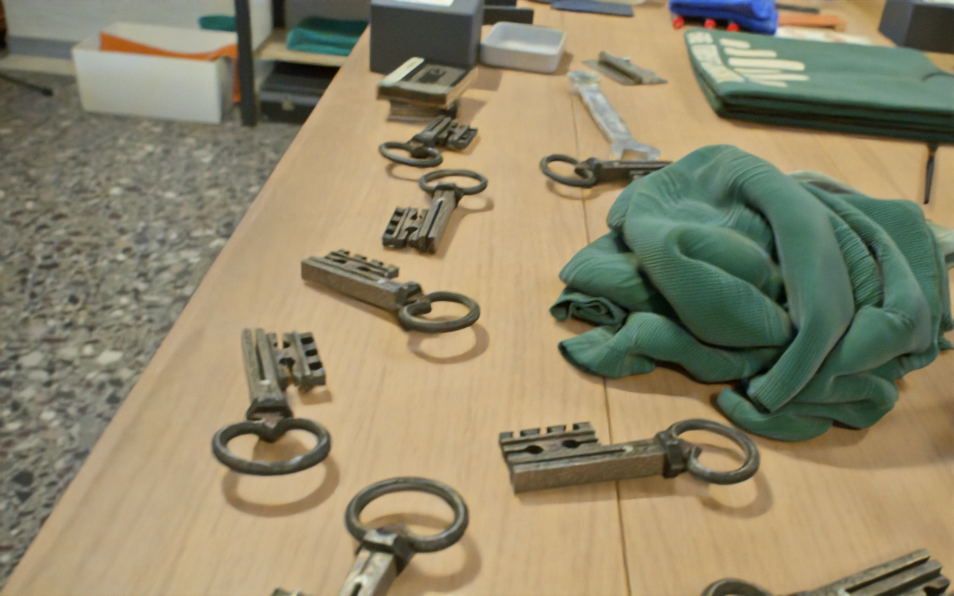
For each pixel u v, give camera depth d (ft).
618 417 1.662
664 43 4.128
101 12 10.897
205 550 1.292
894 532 1.471
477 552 1.342
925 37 4.764
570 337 1.882
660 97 3.403
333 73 10.370
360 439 1.535
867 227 1.805
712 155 1.953
